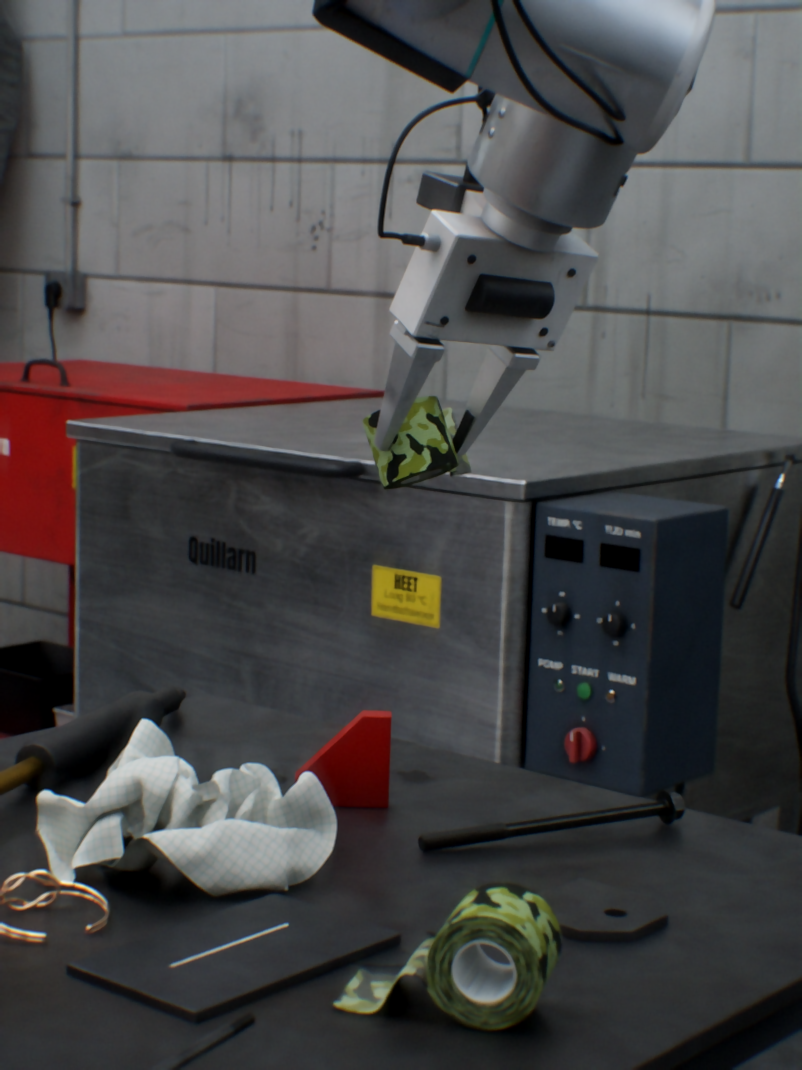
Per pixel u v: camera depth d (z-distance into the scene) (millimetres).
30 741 1324
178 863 1114
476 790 1359
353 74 3890
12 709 3996
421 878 1175
